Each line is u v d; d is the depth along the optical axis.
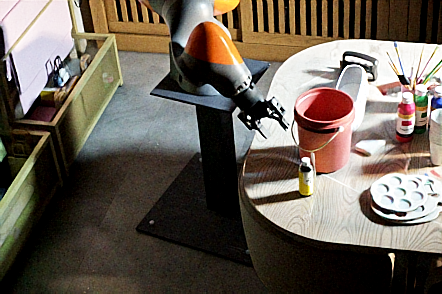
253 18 4.506
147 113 4.074
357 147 2.556
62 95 3.904
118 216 3.514
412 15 3.981
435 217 2.302
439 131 2.393
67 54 4.389
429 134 2.448
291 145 2.609
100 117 4.077
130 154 3.835
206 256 3.297
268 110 2.283
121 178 3.706
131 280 3.224
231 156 3.336
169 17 2.299
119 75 4.229
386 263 2.292
